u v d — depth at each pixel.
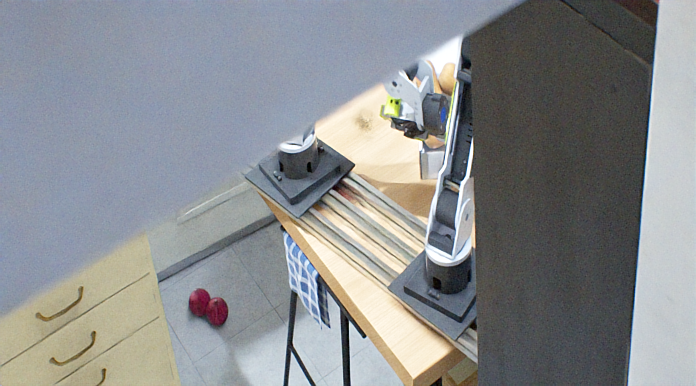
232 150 0.538
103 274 2.958
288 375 3.376
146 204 0.520
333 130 2.580
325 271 2.301
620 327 1.509
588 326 1.582
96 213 0.505
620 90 1.332
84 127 0.483
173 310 3.794
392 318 2.175
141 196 0.517
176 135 0.514
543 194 1.569
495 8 0.608
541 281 1.658
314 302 2.454
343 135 2.564
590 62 1.366
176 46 0.494
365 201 2.387
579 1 1.344
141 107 0.496
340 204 2.363
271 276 3.850
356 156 2.509
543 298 1.670
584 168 1.456
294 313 3.212
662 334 1.410
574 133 1.449
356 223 2.322
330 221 2.330
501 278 1.768
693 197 1.264
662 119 1.266
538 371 1.764
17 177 0.473
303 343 3.631
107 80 0.480
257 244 3.964
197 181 0.533
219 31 0.504
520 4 1.458
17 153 0.468
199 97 0.513
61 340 2.965
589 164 1.443
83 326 2.991
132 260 2.998
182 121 0.513
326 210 2.396
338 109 0.570
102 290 2.979
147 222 0.525
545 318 1.685
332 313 3.704
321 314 2.489
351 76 0.565
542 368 1.748
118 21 0.471
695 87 1.198
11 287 0.494
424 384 2.101
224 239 3.943
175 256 3.871
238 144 0.539
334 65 0.555
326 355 3.586
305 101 0.553
